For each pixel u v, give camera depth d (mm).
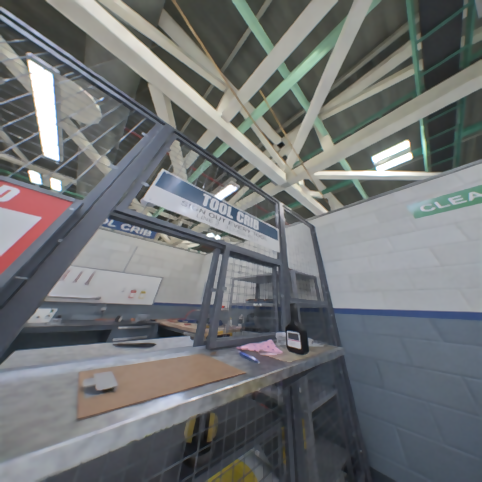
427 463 867
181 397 299
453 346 979
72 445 198
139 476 494
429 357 1020
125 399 282
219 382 364
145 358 504
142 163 746
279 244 1324
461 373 921
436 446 872
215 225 899
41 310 1847
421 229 1339
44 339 1914
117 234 2835
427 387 975
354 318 1368
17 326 367
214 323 684
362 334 1286
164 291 2986
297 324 657
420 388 990
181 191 831
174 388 326
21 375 361
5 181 423
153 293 2834
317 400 1063
